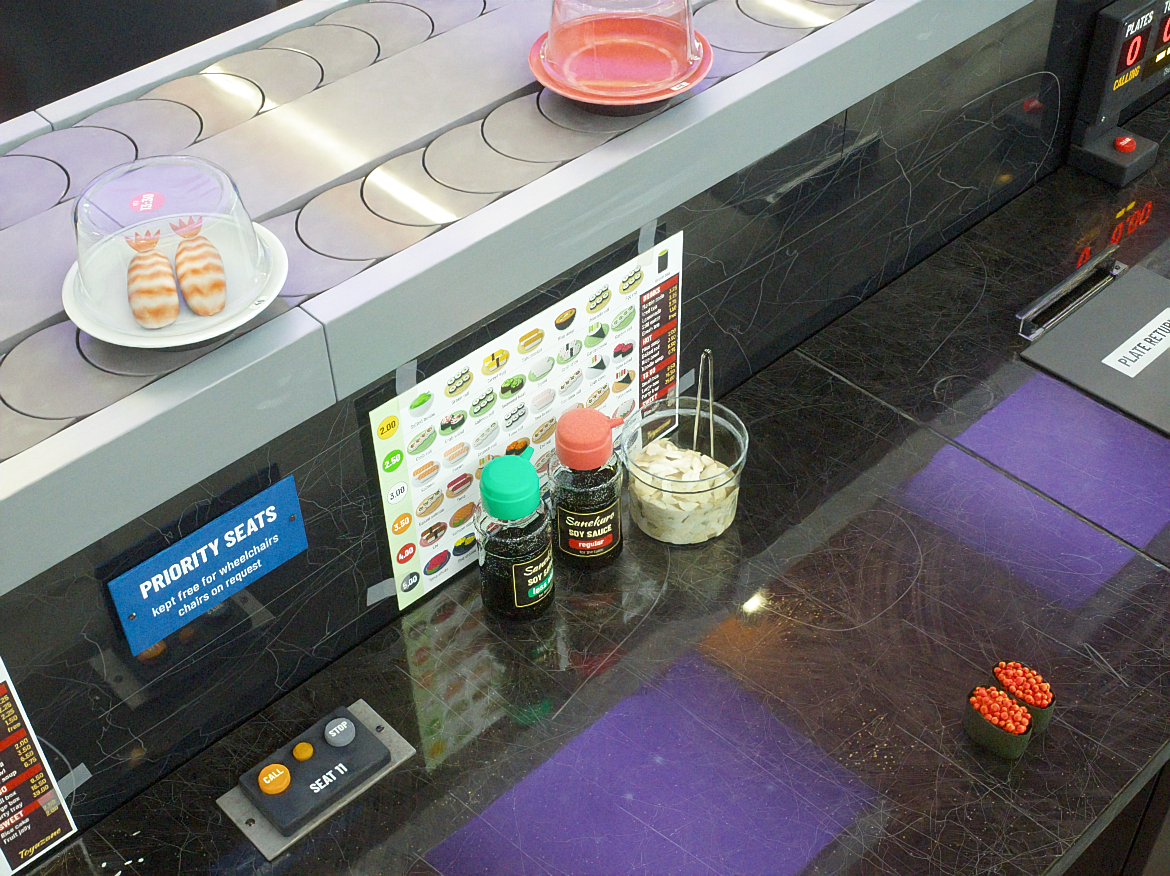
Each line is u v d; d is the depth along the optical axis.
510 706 1.190
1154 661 1.207
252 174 1.159
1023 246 1.624
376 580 1.232
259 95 1.255
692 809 1.116
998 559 1.292
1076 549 1.298
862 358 1.493
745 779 1.134
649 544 1.315
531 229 1.122
